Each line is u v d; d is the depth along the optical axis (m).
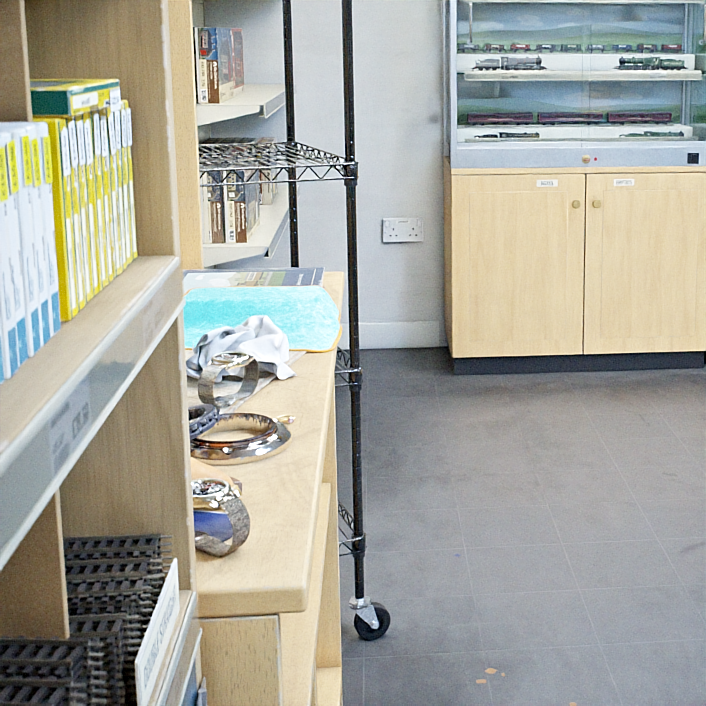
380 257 4.253
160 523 0.736
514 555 2.597
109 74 0.682
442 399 3.707
